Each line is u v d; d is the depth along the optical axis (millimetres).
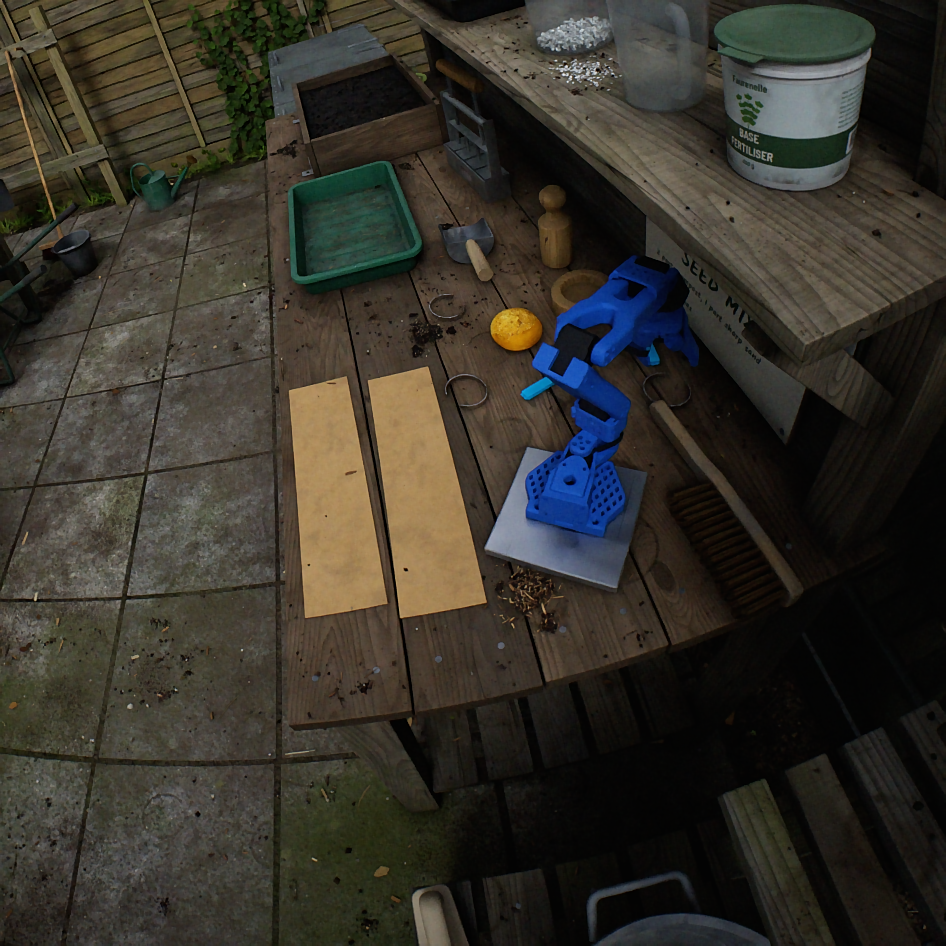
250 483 1717
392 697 445
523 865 627
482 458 649
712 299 585
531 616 462
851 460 331
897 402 280
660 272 484
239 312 2529
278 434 1858
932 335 246
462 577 528
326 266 1122
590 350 448
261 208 3295
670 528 469
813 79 261
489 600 495
